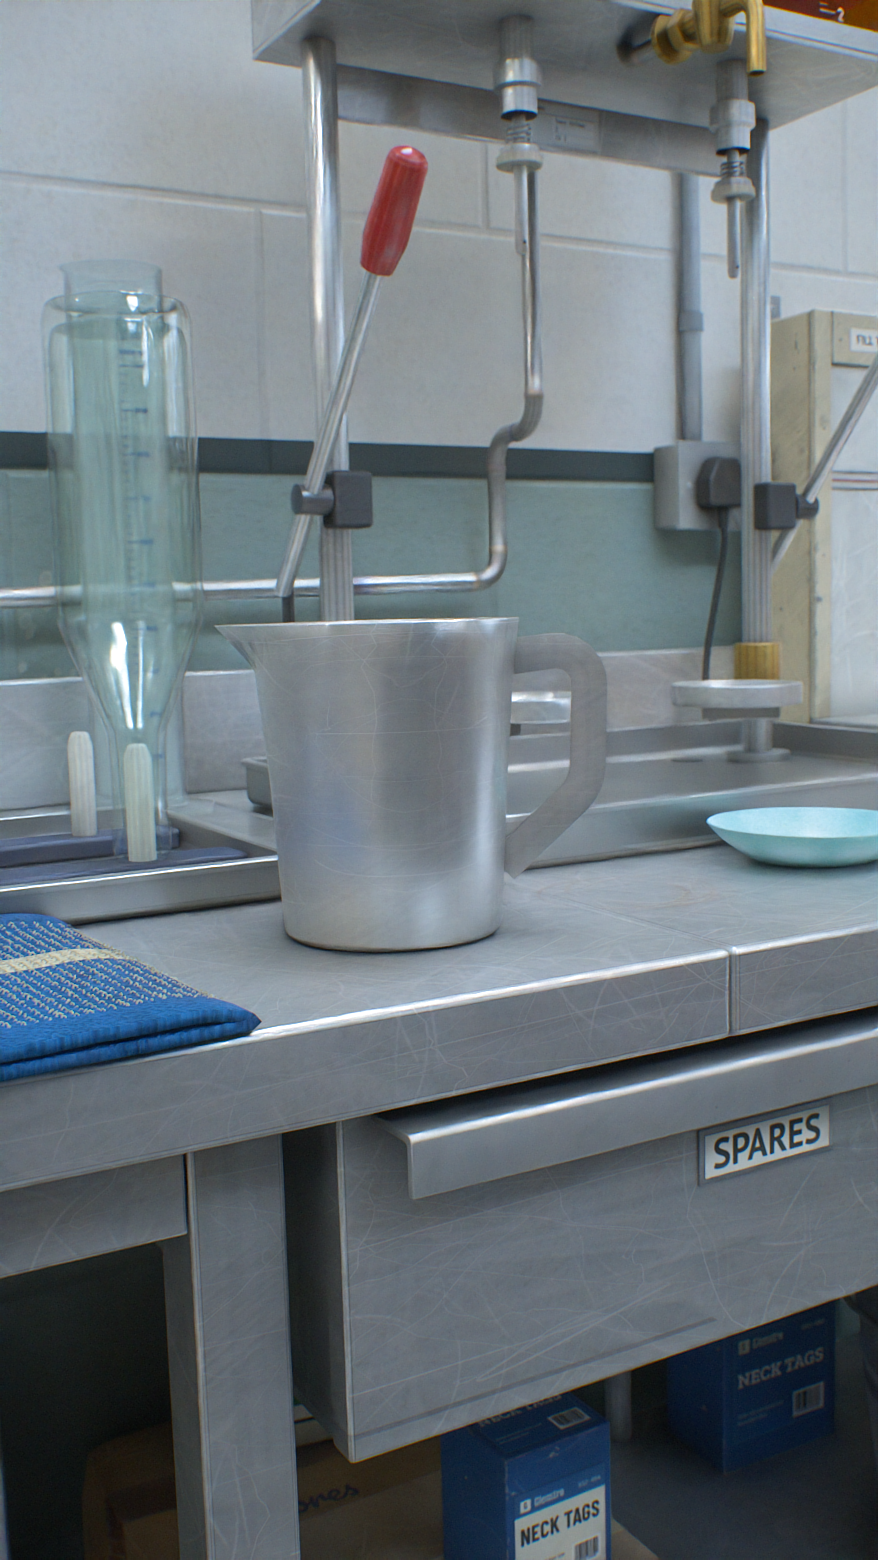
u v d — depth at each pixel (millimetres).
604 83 1130
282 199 1257
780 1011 646
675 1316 664
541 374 1274
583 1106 588
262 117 1242
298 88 1255
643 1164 647
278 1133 532
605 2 975
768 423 1250
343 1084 542
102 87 1174
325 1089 538
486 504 1382
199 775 1222
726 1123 668
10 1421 1228
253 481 1266
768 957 640
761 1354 1406
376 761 620
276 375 1268
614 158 1161
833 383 1417
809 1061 648
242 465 1260
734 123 1088
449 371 1350
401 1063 553
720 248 1492
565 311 1407
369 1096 548
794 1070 644
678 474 1435
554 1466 916
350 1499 1111
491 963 614
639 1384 1565
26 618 1180
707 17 960
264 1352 585
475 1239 607
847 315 1413
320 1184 600
